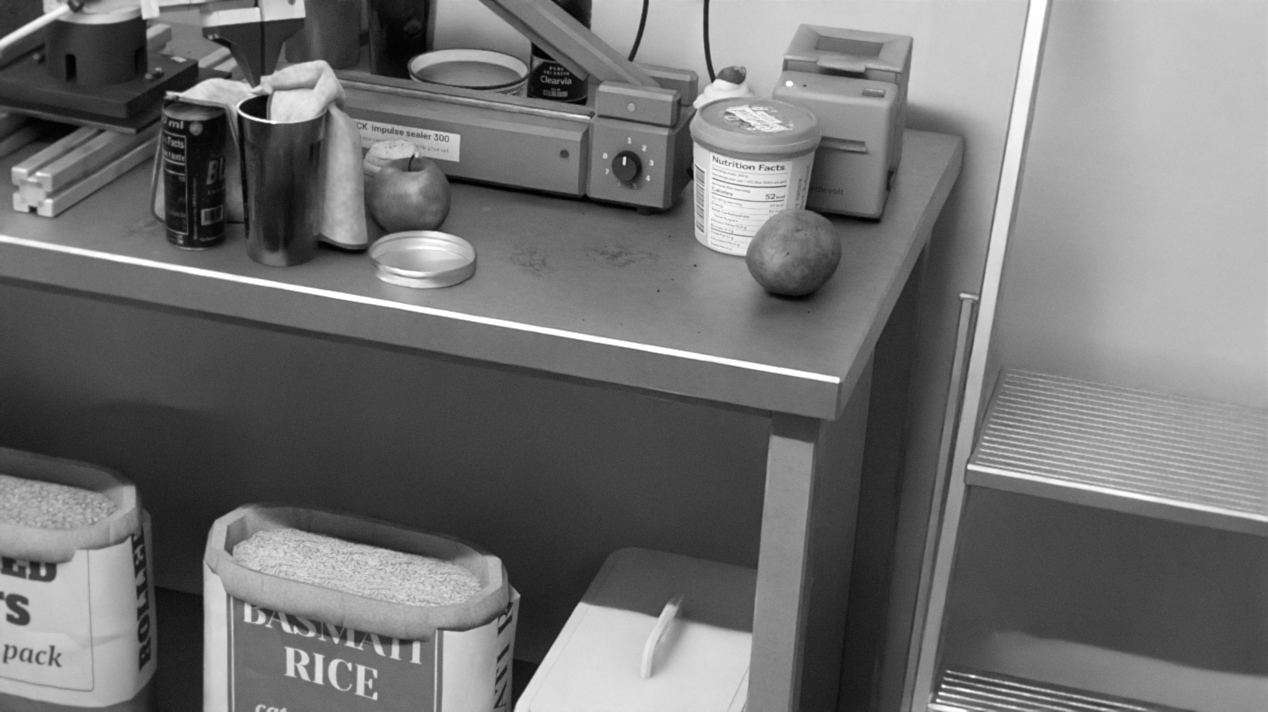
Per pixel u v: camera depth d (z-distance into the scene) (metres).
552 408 2.759
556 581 2.847
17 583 2.449
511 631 2.390
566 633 2.395
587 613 2.429
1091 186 2.486
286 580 2.334
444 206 2.137
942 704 2.364
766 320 2.030
